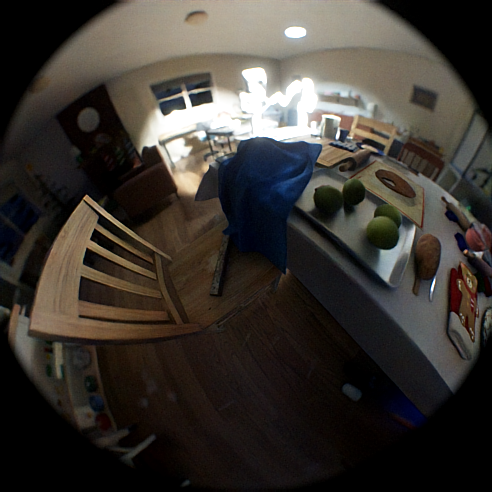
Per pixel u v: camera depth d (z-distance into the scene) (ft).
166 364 1.888
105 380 1.242
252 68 7.401
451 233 0.492
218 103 8.720
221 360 1.992
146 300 2.912
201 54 4.926
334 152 1.524
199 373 1.808
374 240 0.587
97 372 1.068
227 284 1.628
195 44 3.472
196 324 1.271
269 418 1.117
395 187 0.977
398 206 0.824
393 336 0.384
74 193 5.642
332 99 7.248
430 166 3.730
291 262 1.170
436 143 2.694
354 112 6.609
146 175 4.141
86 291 3.069
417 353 0.224
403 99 3.011
